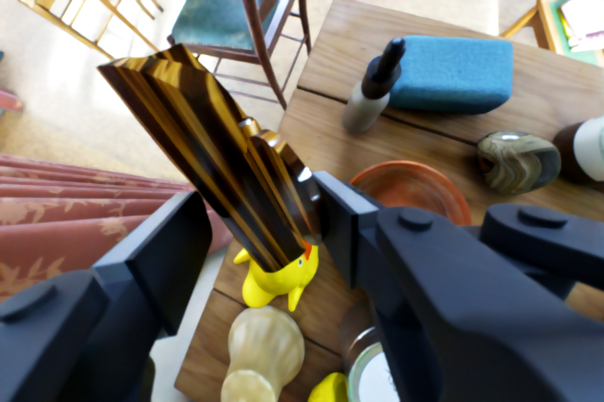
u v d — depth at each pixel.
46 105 1.251
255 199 0.056
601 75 0.160
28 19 1.363
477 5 0.931
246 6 0.404
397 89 0.154
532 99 0.166
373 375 0.120
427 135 0.175
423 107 0.165
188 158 0.051
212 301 0.189
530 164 0.132
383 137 0.180
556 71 0.165
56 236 0.170
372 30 0.190
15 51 1.350
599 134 0.128
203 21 0.584
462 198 0.148
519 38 0.892
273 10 0.581
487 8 0.923
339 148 0.185
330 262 0.177
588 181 0.143
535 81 0.167
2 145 1.281
